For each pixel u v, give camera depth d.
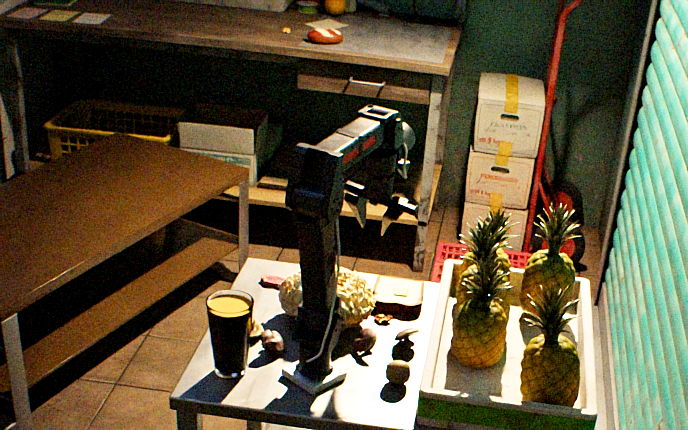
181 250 3.556
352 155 1.758
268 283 2.220
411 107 4.313
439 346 2.039
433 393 1.831
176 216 3.213
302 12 3.908
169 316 3.488
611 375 3.161
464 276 2.062
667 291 2.428
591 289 4.061
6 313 2.602
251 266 2.290
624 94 4.234
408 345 2.072
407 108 4.316
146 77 4.285
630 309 2.969
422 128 4.362
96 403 3.023
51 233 2.962
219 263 3.784
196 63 4.244
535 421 1.851
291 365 1.949
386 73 3.560
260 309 2.138
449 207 4.548
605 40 4.114
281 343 1.998
